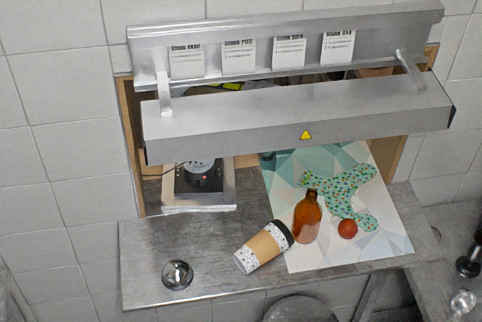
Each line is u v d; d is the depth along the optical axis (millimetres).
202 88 3454
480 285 1619
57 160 1352
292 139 1151
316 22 1147
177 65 1175
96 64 1167
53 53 1126
